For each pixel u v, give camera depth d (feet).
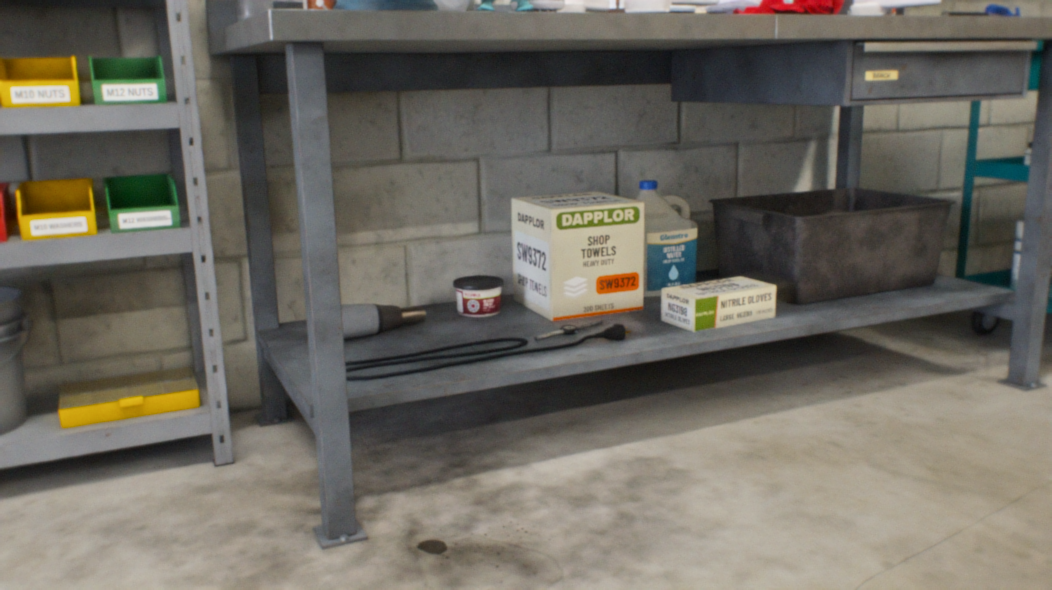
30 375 6.654
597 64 7.690
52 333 6.668
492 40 4.943
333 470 5.157
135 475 6.209
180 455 6.527
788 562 4.941
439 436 6.774
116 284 6.771
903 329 9.310
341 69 6.824
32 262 5.604
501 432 6.826
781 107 8.956
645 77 7.905
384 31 4.669
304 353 6.327
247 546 5.229
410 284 7.737
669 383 7.830
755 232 7.638
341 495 5.208
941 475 5.960
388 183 7.472
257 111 6.605
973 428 6.724
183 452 6.579
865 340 8.959
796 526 5.329
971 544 5.092
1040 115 7.121
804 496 5.703
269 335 6.794
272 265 6.871
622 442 6.595
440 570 4.931
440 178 7.649
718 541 5.176
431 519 5.502
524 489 5.876
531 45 5.869
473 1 5.718
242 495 5.875
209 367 6.166
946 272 10.372
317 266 4.885
